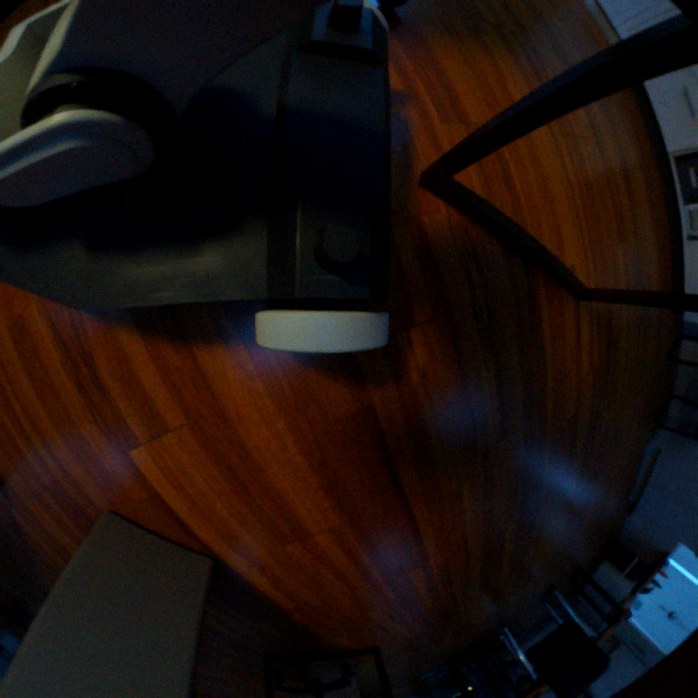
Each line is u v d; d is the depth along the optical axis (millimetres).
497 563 945
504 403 634
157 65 75
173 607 368
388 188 264
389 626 917
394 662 1204
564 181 497
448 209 461
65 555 466
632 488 1452
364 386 527
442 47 330
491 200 473
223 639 724
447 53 338
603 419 842
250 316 442
